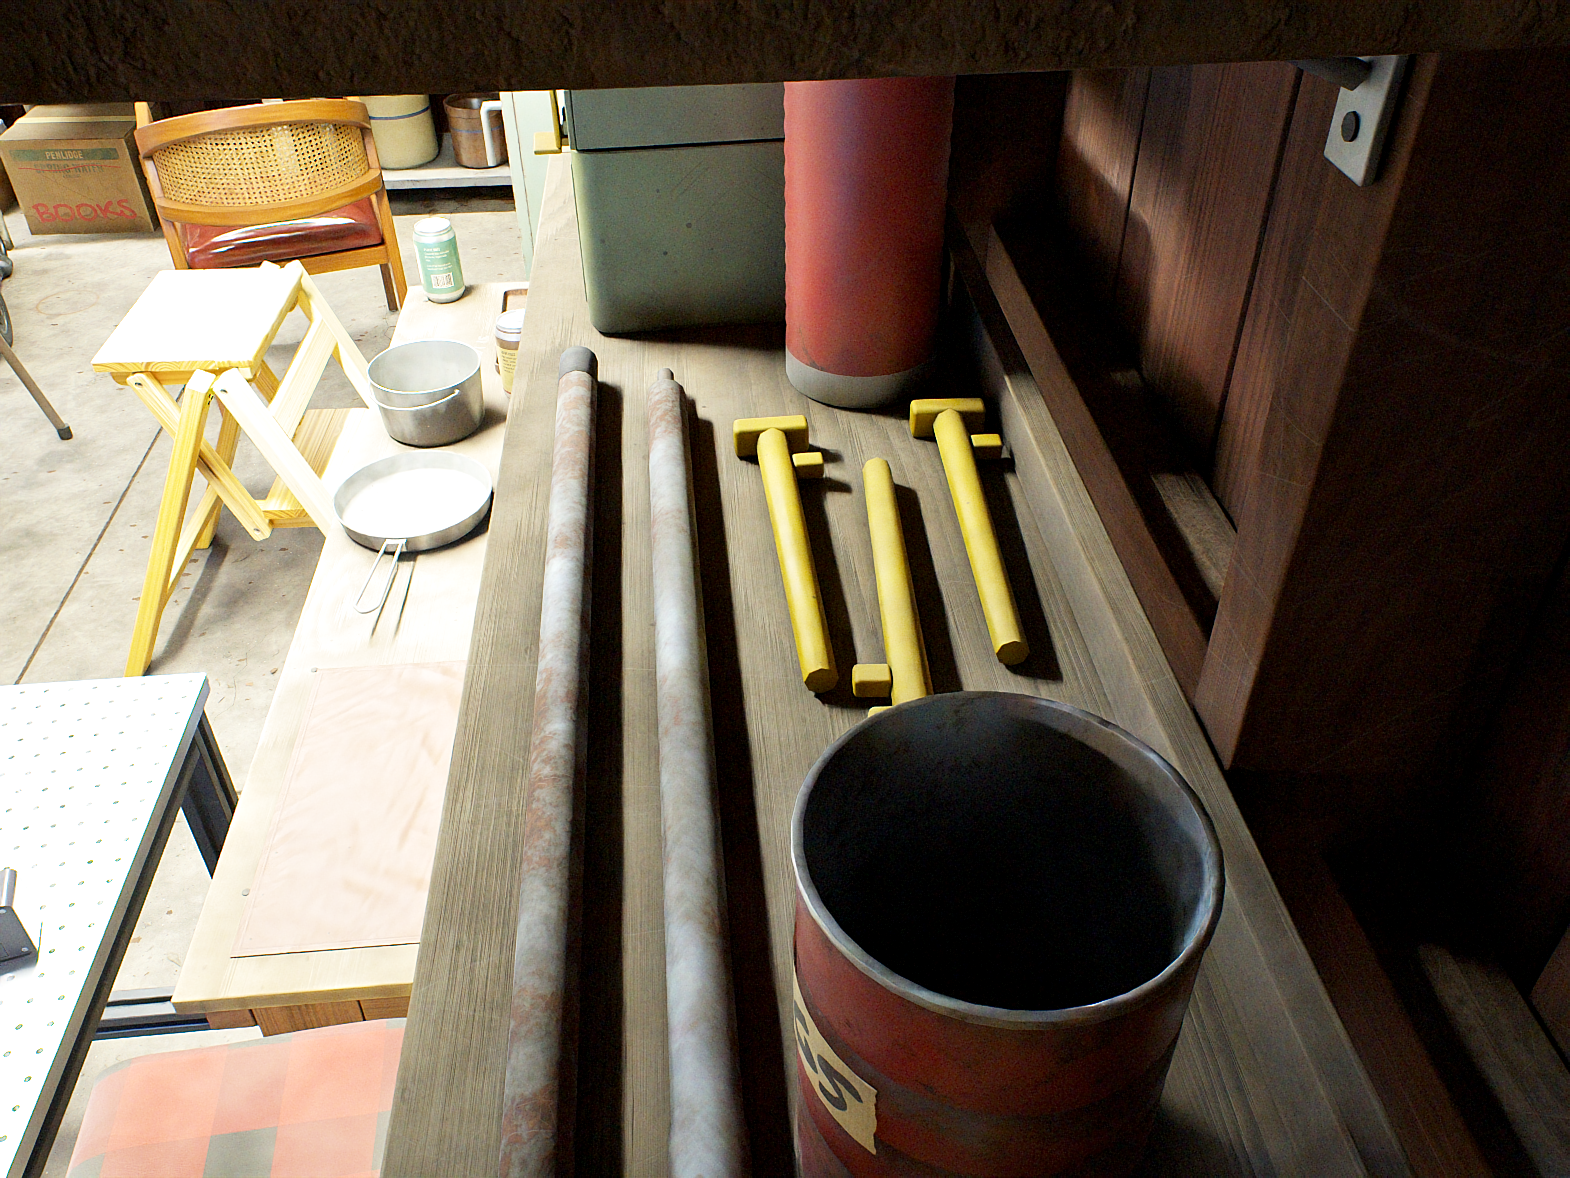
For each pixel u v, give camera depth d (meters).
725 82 0.085
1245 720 0.457
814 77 0.085
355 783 1.283
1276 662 0.440
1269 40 0.085
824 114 0.645
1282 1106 0.399
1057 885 0.386
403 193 4.609
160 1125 0.910
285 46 0.081
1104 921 0.378
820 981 0.312
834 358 0.723
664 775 0.495
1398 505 0.403
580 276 0.884
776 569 0.624
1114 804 0.353
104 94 0.082
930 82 0.639
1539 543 0.417
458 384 1.728
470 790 0.514
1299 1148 0.389
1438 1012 0.448
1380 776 0.479
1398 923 0.477
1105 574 0.560
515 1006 0.417
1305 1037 0.385
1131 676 0.515
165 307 2.417
